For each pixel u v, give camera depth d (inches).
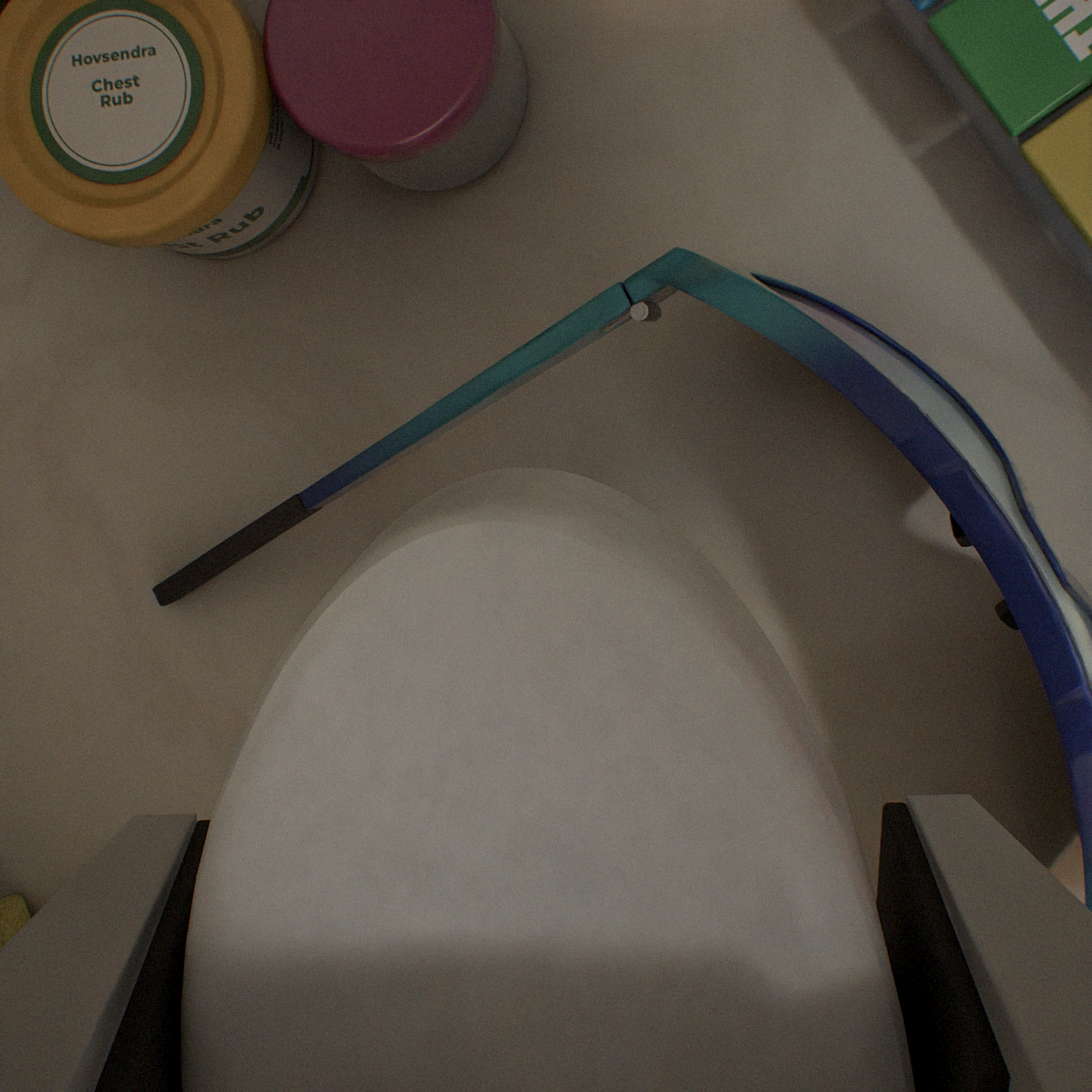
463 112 9.89
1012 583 8.50
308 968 4.16
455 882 4.10
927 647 10.87
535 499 4.40
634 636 4.07
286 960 4.17
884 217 10.89
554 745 4.07
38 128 10.18
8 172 10.17
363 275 11.62
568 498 4.49
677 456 11.19
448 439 11.51
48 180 10.15
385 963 4.14
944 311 10.82
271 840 4.16
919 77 10.84
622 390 11.26
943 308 10.82
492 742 4.09
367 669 4.15
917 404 8.73
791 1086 4.05
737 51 11.07
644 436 11.23
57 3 10.14
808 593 11.02
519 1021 4.11
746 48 11.06
